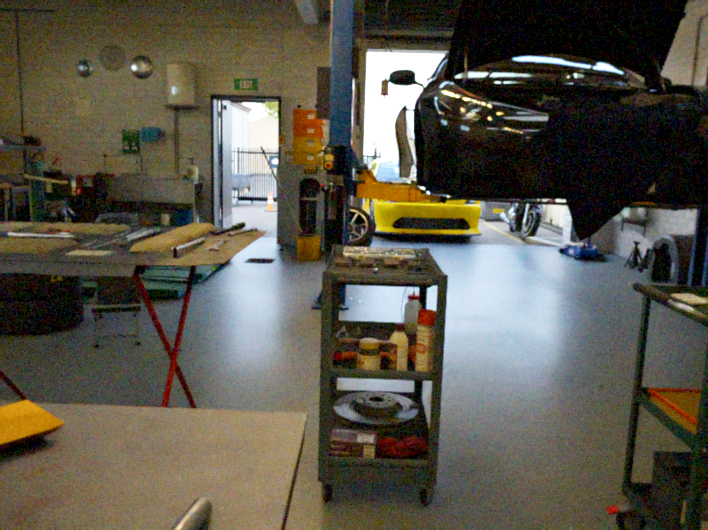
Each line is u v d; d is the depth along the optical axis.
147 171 9.550
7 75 9.357
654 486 2.099
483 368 3.930
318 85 5.176
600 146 3.061
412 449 2.319
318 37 9.174
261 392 3.416
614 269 7.927
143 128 9.270
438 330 2.178
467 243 10.055
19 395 3.019
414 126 4.283
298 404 3.265
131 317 4.895
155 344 4.220
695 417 1.897
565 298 6.092
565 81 4.292
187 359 3.930
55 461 0.722
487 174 3.250
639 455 2.801
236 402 3.266
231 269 7.108
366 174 5.151
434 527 2.200
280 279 6.610
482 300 5.890
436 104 3.473
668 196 3.185
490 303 5.774
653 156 3.019
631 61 4.163
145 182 8.971
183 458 0.739
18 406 0.771
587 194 3.099
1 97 9.413
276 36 9.183
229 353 4.075
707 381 1.694
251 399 3.313
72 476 0.690
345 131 5.170
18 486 0.666
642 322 2.098
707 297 2.086
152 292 5.488
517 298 6.026
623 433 3.028
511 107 3.152
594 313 5.503
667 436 3.009
